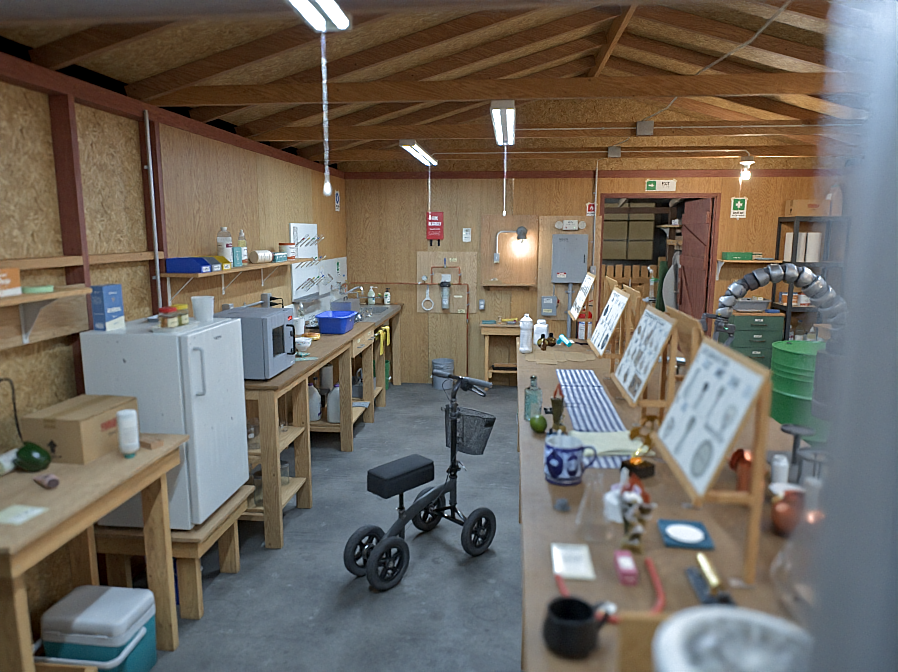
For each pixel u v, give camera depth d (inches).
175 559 107.46
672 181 244.51
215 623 104.01
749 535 54.21
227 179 152.56
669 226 313.64
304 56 130.55
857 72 7.90
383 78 160.42
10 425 91.99
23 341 89.57
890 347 7.17
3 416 90.69
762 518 67.97
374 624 103.86
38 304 88.82
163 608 95.95
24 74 88.99
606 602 52.51
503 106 114.35
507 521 140.84
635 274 349.00
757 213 243.18
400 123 208.56
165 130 125.13
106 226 112.83
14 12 72.22
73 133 99.09
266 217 177.07
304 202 208.95
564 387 124.16
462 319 262.04
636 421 102.54
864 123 7.73
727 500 53.91
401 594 112.45
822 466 8.60
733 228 245.00
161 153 123.86
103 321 98.62
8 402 91.54
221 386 106.60
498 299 259.11
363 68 137.87
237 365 112.69
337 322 181.45
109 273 113.92
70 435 82.47
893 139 7.14
